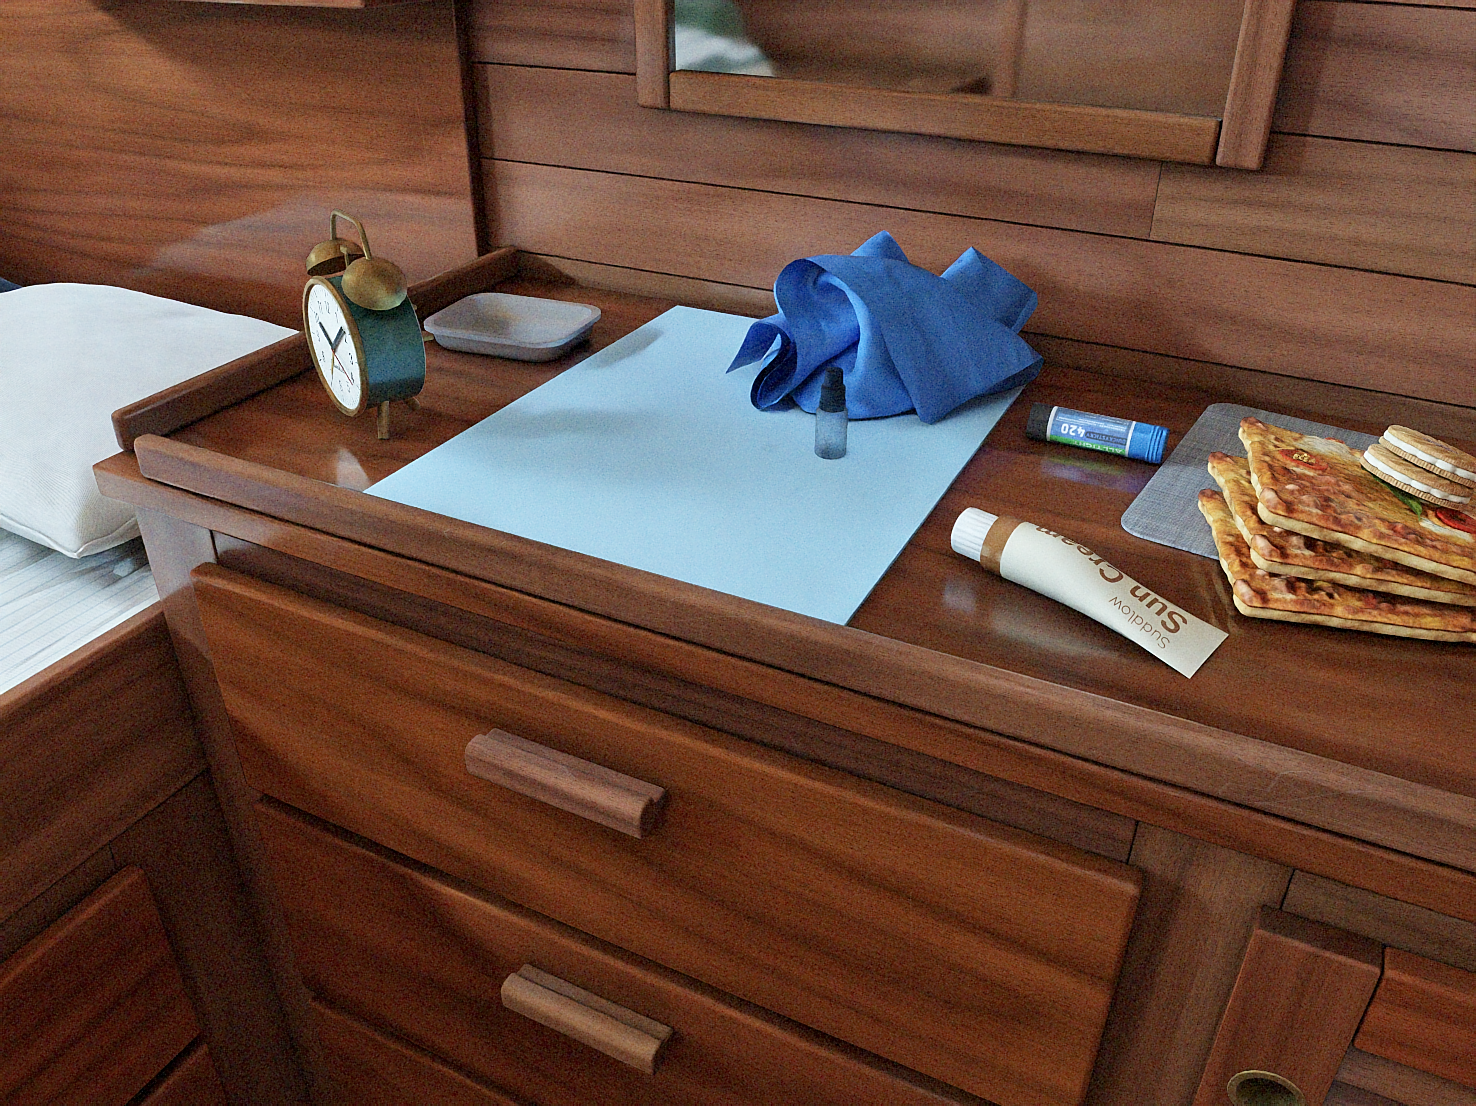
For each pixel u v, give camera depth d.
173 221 1.340
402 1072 1.004
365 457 0.802
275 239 1.277
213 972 1.025
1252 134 0.799
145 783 0.904
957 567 0.679
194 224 1.326
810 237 1.010
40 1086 0.854
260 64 1.175
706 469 0.781
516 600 0.654
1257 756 0.490
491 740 0.697
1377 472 0.628
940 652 0.553
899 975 0.654
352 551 0.702
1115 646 0.610
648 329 1.018
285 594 0.773
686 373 0.930
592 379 0.918
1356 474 0.657
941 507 0.743
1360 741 0.543
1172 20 0.799
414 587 0.690
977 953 0.618
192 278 1.369
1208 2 0.784
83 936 0.861
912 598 0.650
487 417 0.854
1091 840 0.576
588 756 0.691
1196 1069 0.613
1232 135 0.805
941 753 0.565
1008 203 0.919
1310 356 0.868
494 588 0.659
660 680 0.663
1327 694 0.575
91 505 0.917
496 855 0.783
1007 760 0.548
